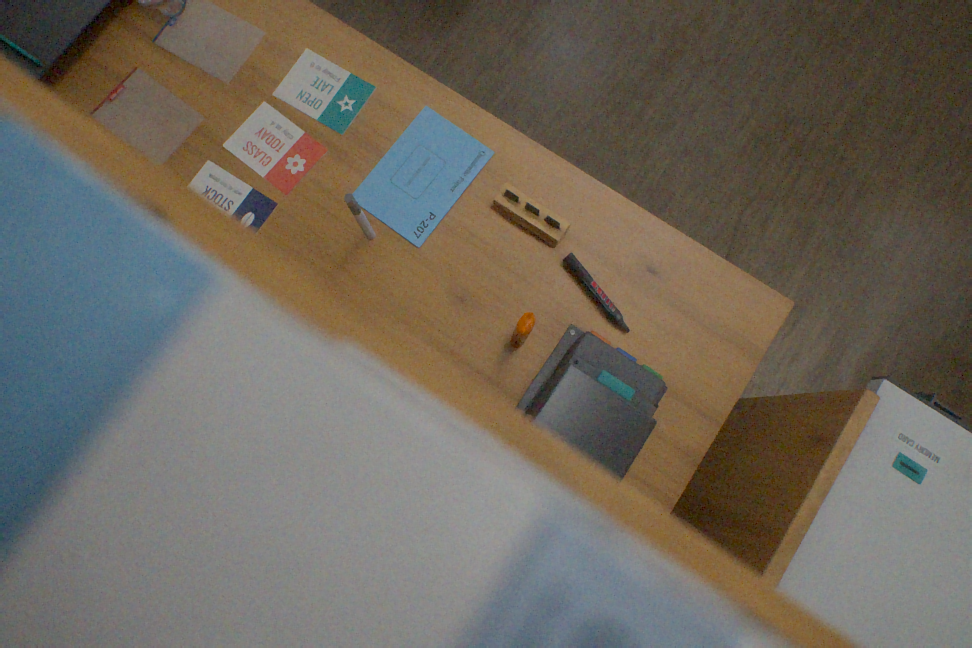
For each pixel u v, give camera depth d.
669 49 1.862
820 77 1.841
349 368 0.109
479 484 0.104
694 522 0.848
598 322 0.776
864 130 1.805
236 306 0.111
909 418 0.666
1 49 0.808
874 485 0.652
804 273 1.717
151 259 0.160
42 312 0.157
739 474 0.812
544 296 0.783
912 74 1.842
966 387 1.650
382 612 0.100
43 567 0.102
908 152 1.790
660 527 0.231
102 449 0.106
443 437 0.106
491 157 0.822
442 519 0.103
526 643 0.099
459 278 0.788
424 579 0.101
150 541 0.103
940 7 1.888
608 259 0.792
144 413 0.107
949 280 1.711
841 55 1.856
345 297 0.249
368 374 0.110
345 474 0.105
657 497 0.732
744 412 0.927
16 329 0.156
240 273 0.252
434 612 0.100
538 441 0.237
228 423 0.107
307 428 0.106
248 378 0.108
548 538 0.102
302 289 0.250
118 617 0.100
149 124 0.834
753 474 0.775
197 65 0.852
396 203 0.806
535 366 0.764
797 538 0.627
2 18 0.817
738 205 1.759
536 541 0.102
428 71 1.850
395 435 0.106
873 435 0.663
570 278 0.787
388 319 0.777
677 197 1.765
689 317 0.776
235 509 0.104
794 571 0.635
